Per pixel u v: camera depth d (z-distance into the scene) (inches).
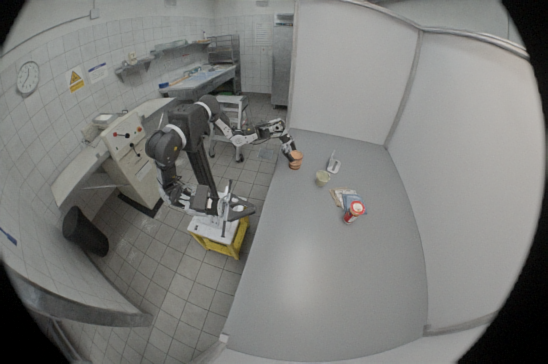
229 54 133.79
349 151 41.11
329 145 43.00
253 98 155.03
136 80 63.68
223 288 38.66
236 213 16.76
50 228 16.76
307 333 11.82
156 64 74.01
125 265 37.02
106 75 44.38
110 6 27.91
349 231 23.86
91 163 31.16
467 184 10.99
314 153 40.22
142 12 47.32
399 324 8.70
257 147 93.87
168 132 18.01
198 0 83.43
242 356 8.65
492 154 5.96
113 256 37.92
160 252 45.04
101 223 47.33
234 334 11.88
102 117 39.75
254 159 85.90
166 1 57.43
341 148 42.07
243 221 52.51
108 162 42.12
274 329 12.68
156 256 43.47
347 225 24.81
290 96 42.49
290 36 90.85
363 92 36.42
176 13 70.84
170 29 73.00
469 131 11.18
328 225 25.16
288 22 84.48
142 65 64.17
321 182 30.57
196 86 79.01
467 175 11.28
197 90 81.56
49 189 21.96
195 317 29.47
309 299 15.91
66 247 19.65
